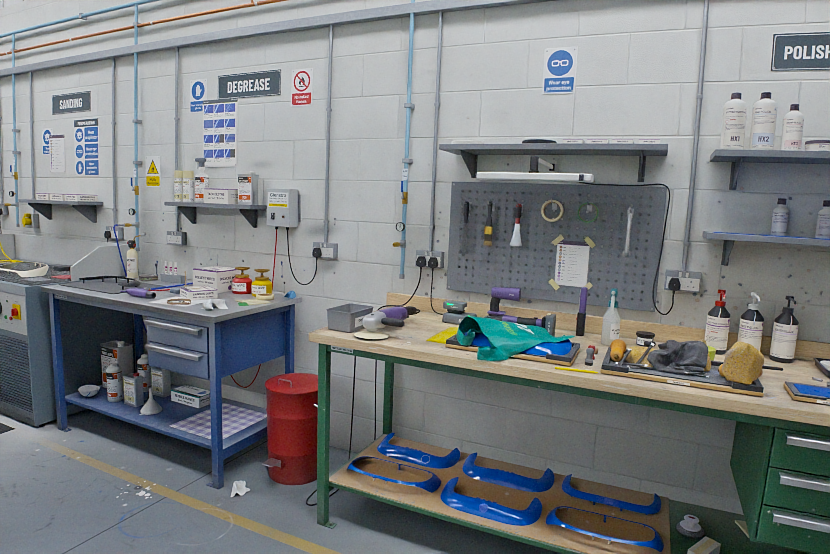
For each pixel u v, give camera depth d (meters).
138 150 3.611
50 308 3.060
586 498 2.246
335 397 3.119
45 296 3.116
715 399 1.618
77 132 3.871
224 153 3.281
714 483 2.308
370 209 2.893
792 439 1.535
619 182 2.353
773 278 2.137
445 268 2.745
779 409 1.545
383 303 2.919
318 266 3.074
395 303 2.851
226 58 3.206
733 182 2.142
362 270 2.953
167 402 3.192
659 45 2.224
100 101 3.733
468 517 2.129
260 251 3.242
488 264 2.627
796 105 1.937
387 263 2.883
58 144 3.984
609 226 2.371
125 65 3.589
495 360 1.917
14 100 4.133
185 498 2.514
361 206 2.914
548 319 2.269
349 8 2.822
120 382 3.160
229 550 2.150
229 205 3.102
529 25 2.442
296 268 3.141
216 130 3.290
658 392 1.687
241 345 2.739
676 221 2.271
